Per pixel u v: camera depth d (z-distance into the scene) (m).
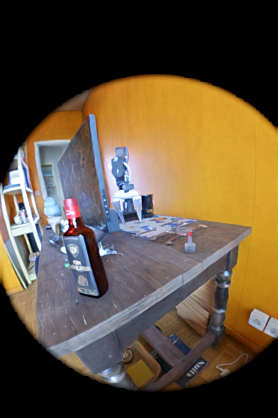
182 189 0.868
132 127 1.141
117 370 0.278
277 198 0.472
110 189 2.021
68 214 0.204
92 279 0.224
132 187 0.632
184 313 0.964
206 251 0.377
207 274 0.457
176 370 0.550
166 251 0.401
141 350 0.747
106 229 0.466
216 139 0.602
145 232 0.581
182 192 0.874
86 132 0.390
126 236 0.573
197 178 0.755
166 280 0.275
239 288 0.702
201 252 0.375
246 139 0.499
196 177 0.758
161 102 0.796
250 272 0.634
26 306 1.163
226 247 0.403
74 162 0.540
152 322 0.330
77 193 0.614
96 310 0.215
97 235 0.627
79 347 0.175
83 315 0.205
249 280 0.646
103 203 0.434
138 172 1.251
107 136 1.648
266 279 0.574
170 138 0.831
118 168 0.606
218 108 0.541
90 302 0.233
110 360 0.255
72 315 0.205
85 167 0.462
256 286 0.620
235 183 0.593
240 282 0.690
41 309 0.216
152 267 0.326
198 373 0.619
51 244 0.565
